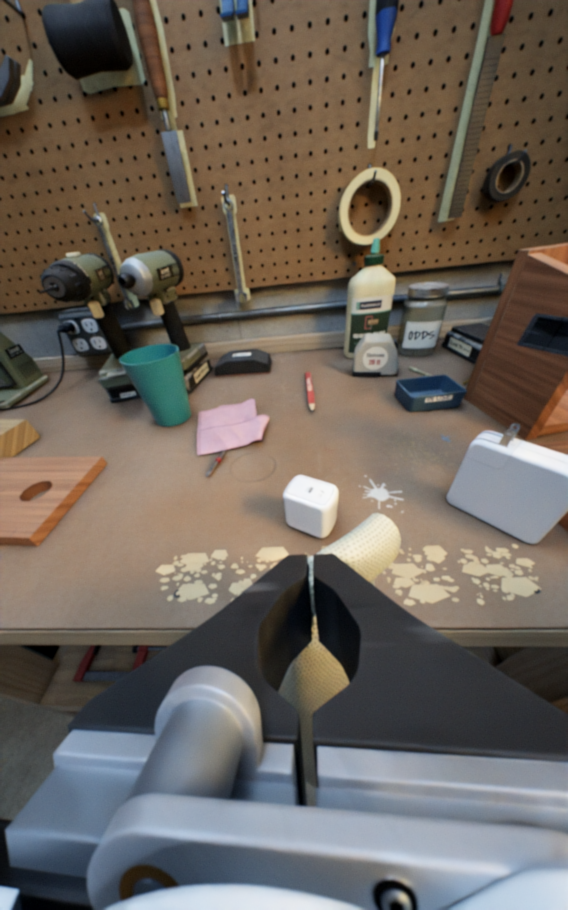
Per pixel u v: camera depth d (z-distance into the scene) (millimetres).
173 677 60
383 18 377
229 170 498
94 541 308
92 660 793
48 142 482
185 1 391
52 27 367
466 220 533
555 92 432
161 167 498
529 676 583
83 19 364
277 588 94
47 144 484
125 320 690
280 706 51
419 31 401
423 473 340
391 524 140
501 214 526
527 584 229
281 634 88
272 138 472
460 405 446
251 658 64
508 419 387
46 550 305
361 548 131
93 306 493
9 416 574
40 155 493
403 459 362
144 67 428
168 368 414
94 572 279
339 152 480
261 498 334
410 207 523
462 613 220
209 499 340
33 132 475
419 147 474
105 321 530
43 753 834
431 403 432
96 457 404
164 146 462
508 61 415
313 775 217
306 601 102
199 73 431
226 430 436
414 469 346
